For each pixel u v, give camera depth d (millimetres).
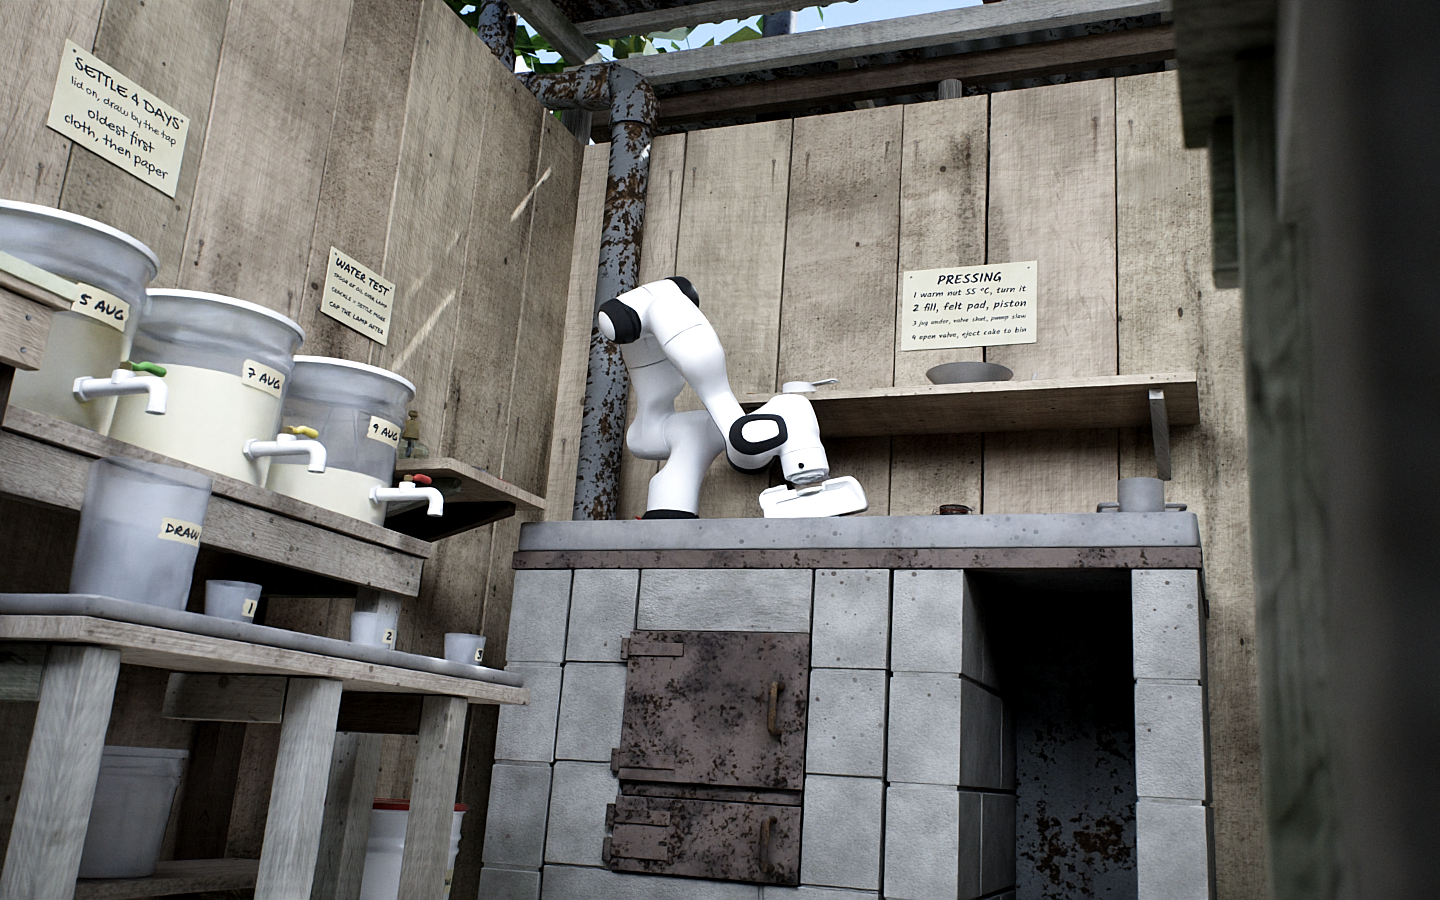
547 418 3365
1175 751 2060
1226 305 2883
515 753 2449
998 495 2936
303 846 1557
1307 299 452
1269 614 428
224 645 1432
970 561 2253
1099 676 2701
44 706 1270
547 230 3401
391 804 2166
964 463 2985
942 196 3196
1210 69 498
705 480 3197
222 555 2262
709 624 2387
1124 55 3373
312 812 1574
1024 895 2631
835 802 2217
